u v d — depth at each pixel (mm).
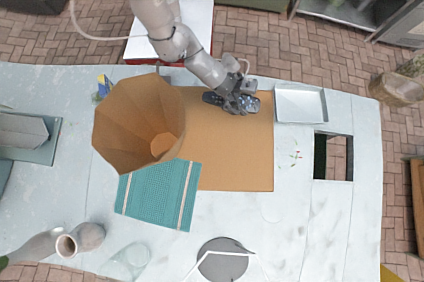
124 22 1828
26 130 616
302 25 1887
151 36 422
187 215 643
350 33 1909
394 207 1545
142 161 543
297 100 733
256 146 697
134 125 560
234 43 1806
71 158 665
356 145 711
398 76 1618
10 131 622
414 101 1552
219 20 1853
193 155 684
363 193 675
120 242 616
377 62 1850
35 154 648
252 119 715
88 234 511
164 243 623
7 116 585
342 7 1739
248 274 610
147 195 650
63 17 1841
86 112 701
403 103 1610
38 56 1739
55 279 1331
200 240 630
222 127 706
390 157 1640
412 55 1899
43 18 1832
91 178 655
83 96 714
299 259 624
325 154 1011
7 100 700
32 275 1332
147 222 633
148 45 777
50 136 661
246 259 612
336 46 1856
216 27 1833
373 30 1706
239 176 676
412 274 1433
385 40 1774
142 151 612
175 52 459
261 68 1755
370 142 716
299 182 678
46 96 710
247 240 635
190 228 637
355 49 1866
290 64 1779
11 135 603
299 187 674
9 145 559
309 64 1788
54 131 670
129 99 485
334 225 650
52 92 714
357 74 1800
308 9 1699
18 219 608
